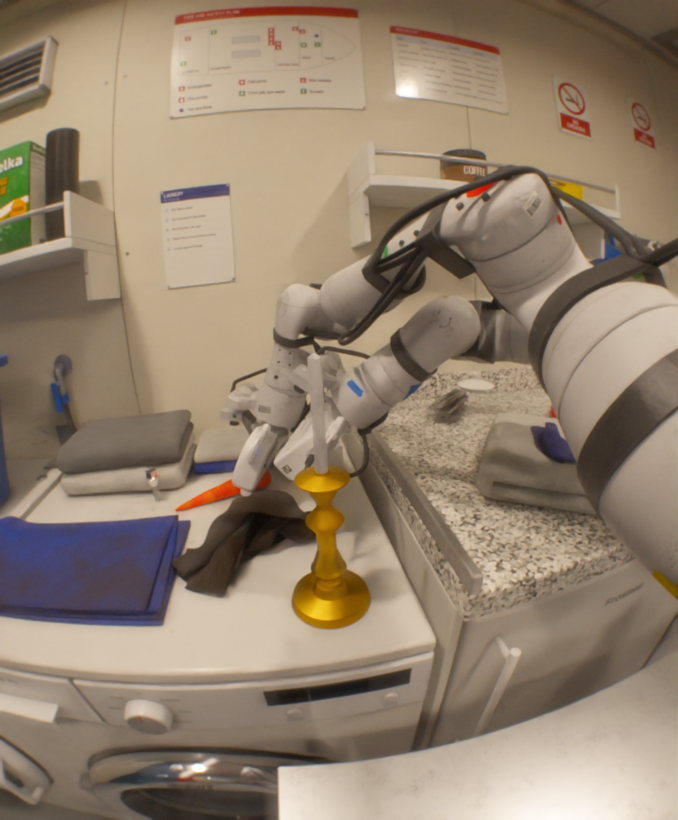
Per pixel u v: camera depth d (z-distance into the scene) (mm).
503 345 390
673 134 774
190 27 547
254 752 380
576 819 167
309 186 726
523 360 386
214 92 620
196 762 328
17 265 535
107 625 337
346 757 401
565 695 507
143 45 545
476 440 656
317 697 326
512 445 508
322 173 721
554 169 781
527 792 214
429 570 418
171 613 365
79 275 699
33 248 495
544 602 376
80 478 591
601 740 241
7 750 341
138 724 283
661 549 95
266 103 647
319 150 703
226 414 581
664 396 95
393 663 328
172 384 812
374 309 346
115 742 332
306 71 633
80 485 589
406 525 499
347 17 591
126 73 565
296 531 488
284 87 640
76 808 496
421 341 415
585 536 371
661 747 200
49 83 517
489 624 368
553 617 392
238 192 707
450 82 677
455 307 388
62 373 748
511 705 466
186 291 755
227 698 310
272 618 365
